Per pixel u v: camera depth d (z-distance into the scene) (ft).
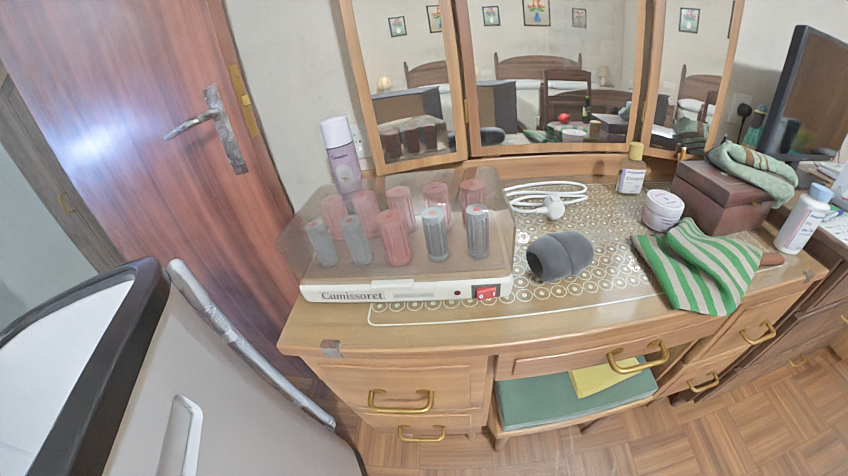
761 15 0.843
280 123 1.777
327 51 1.470
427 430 1.663
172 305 0.838
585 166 1.794
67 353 0.871
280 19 1.304
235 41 1.359
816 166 1.317
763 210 0.940
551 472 2.037
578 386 1.498
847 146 1.139
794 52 0.659
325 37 1.409
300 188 2.125
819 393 1.335
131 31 0.833
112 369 0.438
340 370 1.089
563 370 1.072
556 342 0.895
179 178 1.494
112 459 0.326
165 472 0.491
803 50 0.614
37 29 0.633
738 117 1.354
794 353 1.328
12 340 0.597
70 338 0.863
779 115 0.896
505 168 1.862
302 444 1.408
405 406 1.334
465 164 1.862
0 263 1.893
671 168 1.699
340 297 1.091
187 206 1.647
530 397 1.543
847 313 0.913
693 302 0.785
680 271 0.902
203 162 1.421
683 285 0.845
